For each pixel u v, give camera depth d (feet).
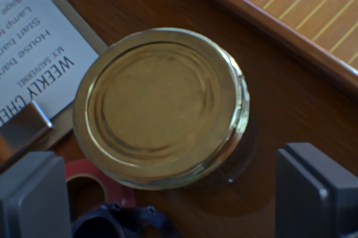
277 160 0.376
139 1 1.235
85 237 0.920
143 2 1.230
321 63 0.974
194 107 0.794
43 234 0.305
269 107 1.046
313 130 1.002
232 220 0.994
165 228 0.939
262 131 1.035
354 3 4.211
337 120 0.993
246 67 1.091
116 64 0.867
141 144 0.802
